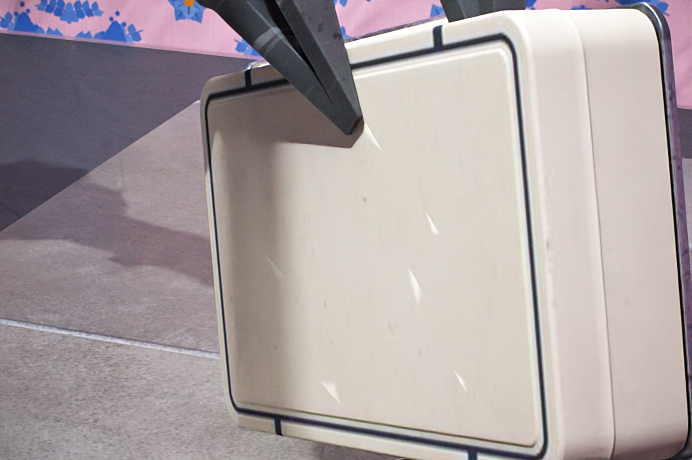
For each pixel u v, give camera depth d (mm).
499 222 449
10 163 1098
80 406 766
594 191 440
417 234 485
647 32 451
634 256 446
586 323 438
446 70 465
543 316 436
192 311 877
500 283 451
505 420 454
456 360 473
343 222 522
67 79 1299
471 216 461
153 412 764
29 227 984
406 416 499
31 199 1033
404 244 492
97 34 1411
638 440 446
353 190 515
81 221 998
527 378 444
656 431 448
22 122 1186
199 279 919
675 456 459
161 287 906
